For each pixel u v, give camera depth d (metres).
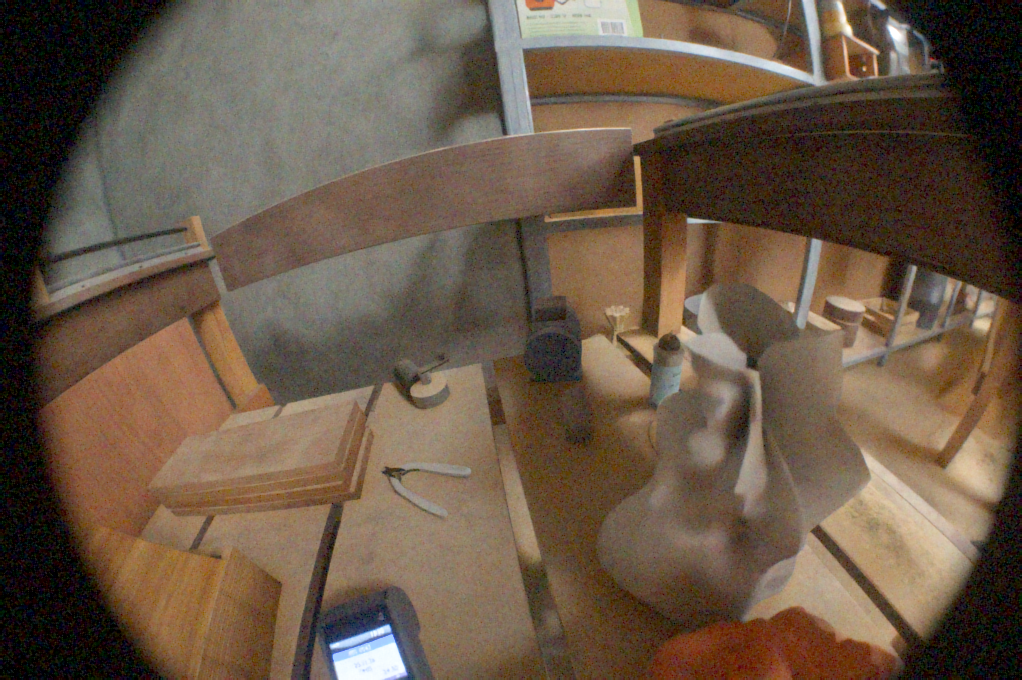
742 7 0.584
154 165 0.738
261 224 0.510
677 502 0.179
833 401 0.148
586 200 0.533
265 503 0.306
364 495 0.350
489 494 0.344
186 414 0.411
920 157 0.104
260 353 1.291
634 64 0.599
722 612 0.147
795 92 0.195
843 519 0.199
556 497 0.330
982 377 0.327
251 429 0.372
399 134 0.913
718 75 0.602
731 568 0.155
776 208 0.289
